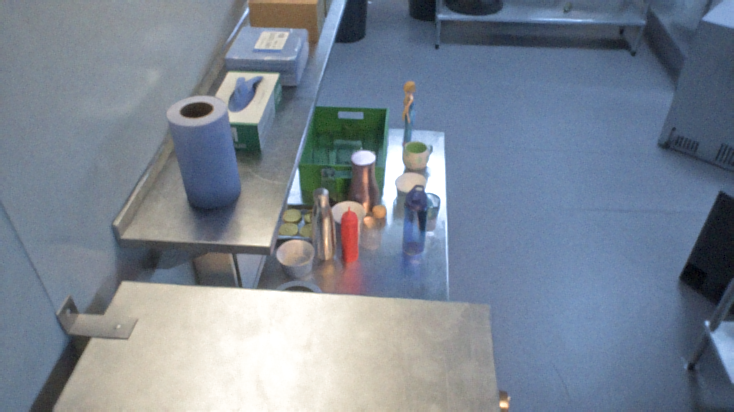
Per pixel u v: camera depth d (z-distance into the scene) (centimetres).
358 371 87.9
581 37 530.2
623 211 347.2
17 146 79.4
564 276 307.5
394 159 232.3
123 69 107.1
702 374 262.4
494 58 498.4
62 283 91.4
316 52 164.5
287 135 132.6
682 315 287.8
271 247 106.5
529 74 476.7
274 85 136.7
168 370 88.0
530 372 263.1
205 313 96.3
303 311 96.6
